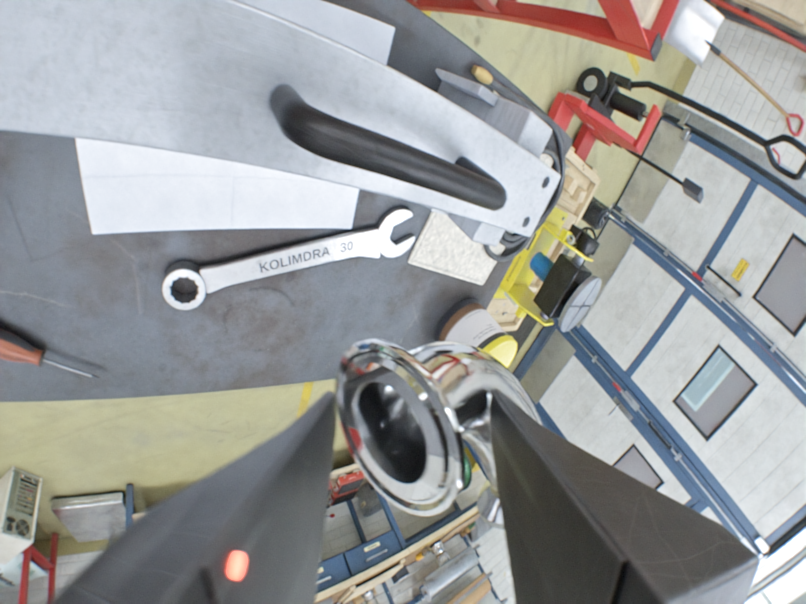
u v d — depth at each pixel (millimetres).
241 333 390
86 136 88
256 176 296
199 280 305
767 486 1478
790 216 1458
